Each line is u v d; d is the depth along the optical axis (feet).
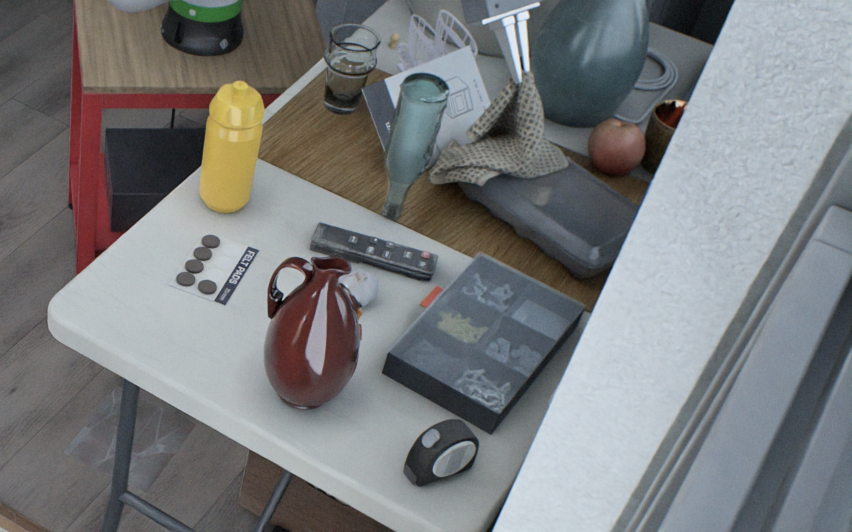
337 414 4.907
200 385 4.969
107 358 5.124
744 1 2.452
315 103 6.294
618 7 5.856
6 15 11.133
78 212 8.108
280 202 5.764
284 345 4.644
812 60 2.442
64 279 8.882
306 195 5.809
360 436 4.837
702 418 2.893
